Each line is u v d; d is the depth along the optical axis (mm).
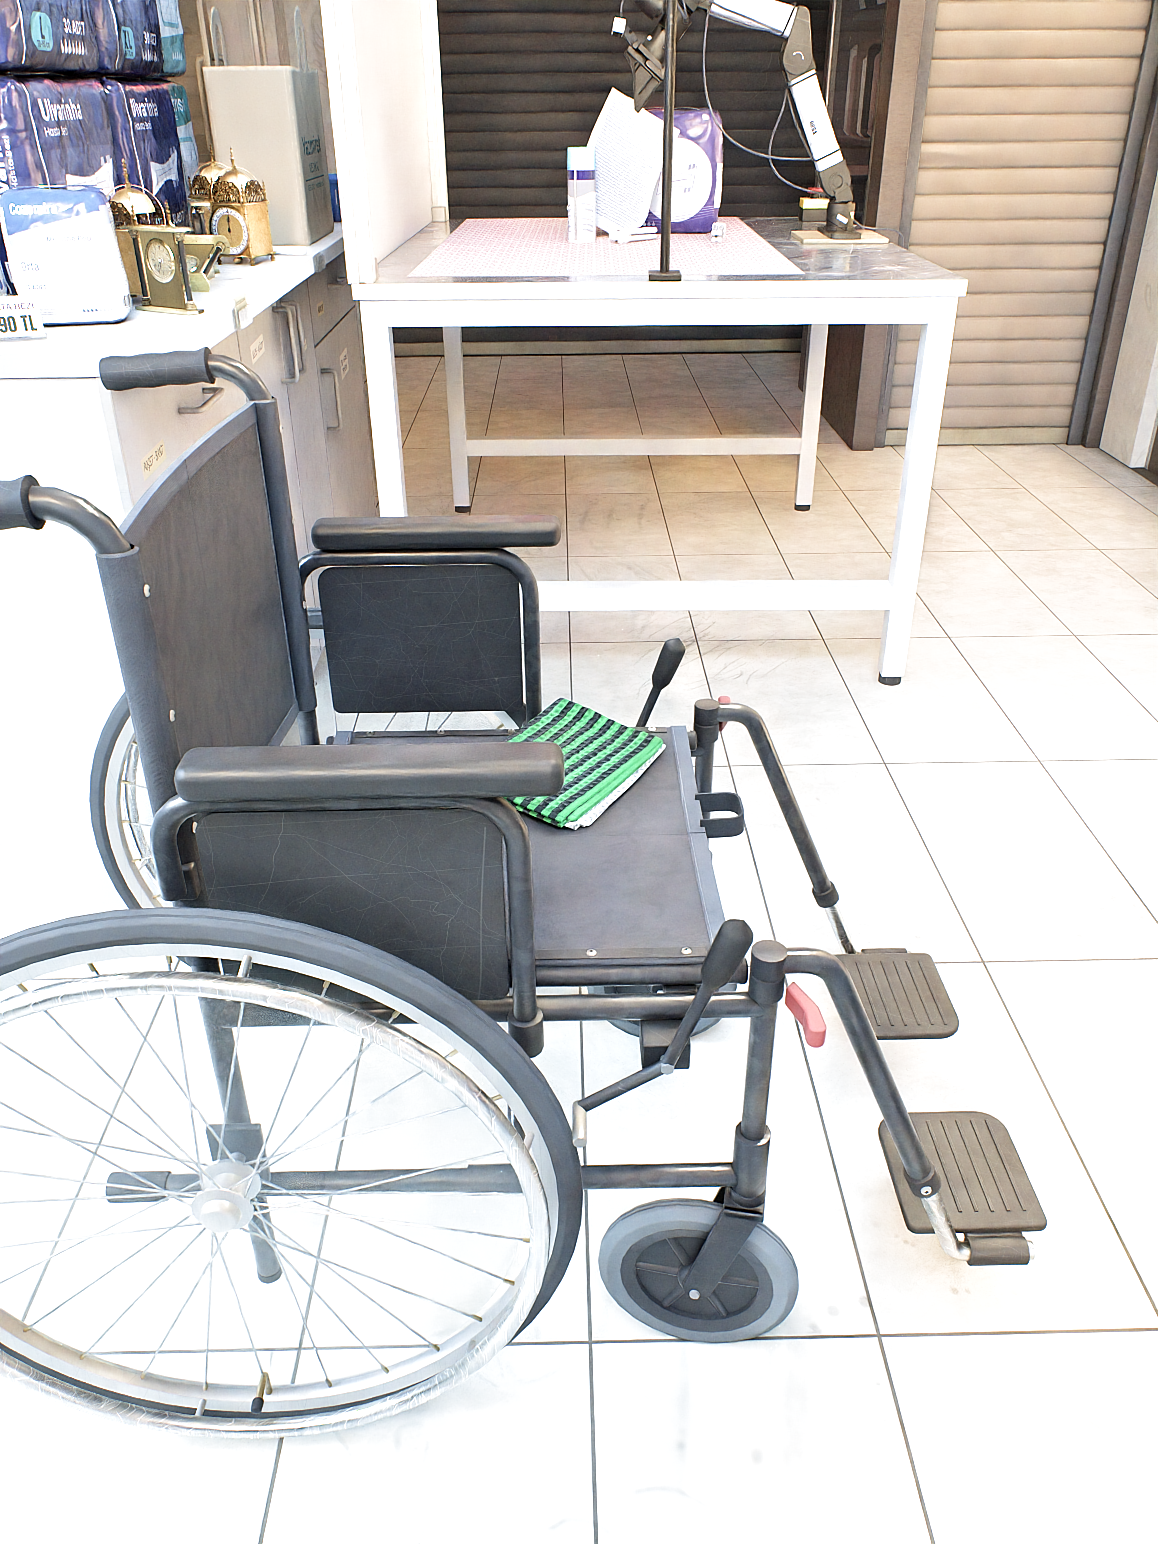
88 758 1613
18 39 1564
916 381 2272
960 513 3611
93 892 1724
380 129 2453
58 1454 1119
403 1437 1131
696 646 2752
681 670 2638
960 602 2978
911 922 1829
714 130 2748
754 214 5592
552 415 4763
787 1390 1169
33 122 1625
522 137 5412
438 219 3219
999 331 4111
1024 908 1858
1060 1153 1428
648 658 2695
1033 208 3918
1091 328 4092
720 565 3226
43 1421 1147
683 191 2810
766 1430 1134
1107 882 1917
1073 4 3635
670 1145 1443
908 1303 1252
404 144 2765
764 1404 1157
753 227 3024
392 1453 1117
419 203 3002
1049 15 3647
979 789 2177
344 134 2035
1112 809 2113
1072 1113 1484
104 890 1723
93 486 1427
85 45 1778
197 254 1784
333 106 2014
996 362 4172
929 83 3733
